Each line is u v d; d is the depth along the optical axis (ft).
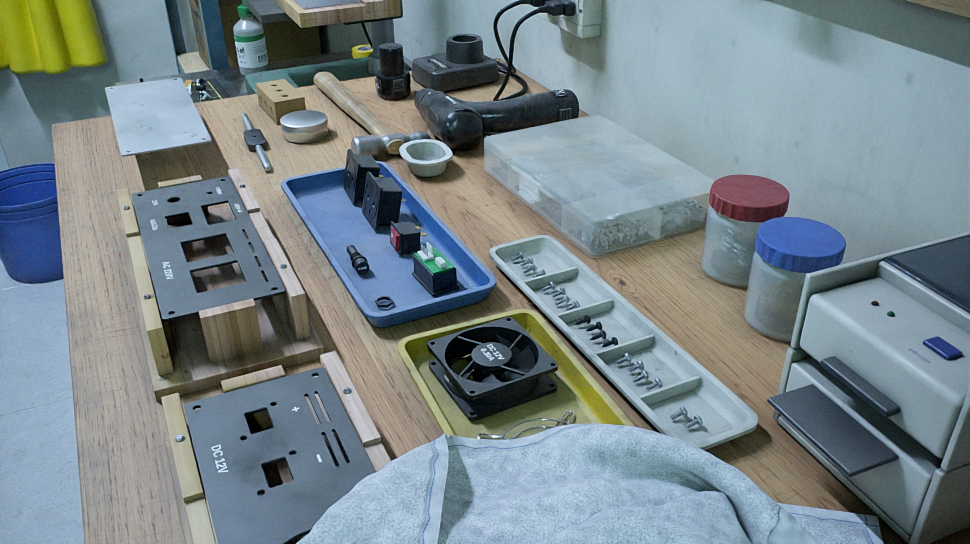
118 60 8.644
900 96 2.425
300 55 8.034
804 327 1.970
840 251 2.309
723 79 3.100
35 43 8.043
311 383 2.005
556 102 3.724
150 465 2.033
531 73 4.474
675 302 2.622
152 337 2.200
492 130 3.691
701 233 2.997
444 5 5.344
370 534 1.566
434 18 5.549
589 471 1.912
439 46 5.581
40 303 7.731
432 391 2.252
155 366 2.298
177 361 2.317
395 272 2.771
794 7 2.711
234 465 1.775
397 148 3.561
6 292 7.893
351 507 1.599
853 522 1.850
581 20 3.706
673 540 1.551
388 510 1.609
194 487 1.716
